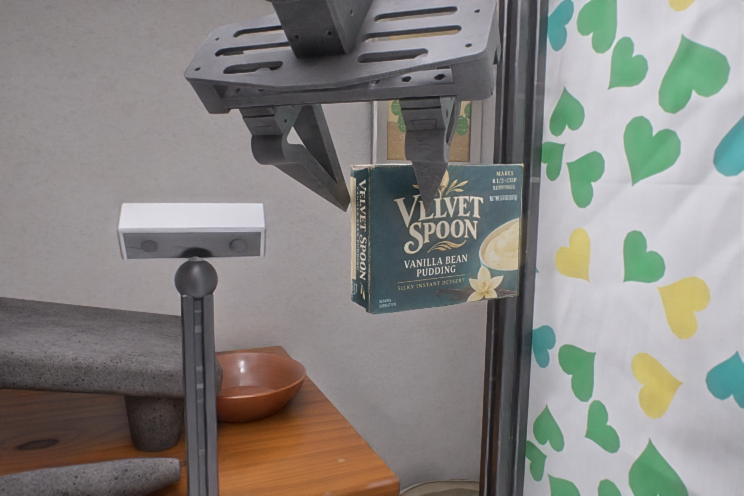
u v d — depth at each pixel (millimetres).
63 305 823
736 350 321
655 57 366
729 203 322
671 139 357
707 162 334
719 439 332
